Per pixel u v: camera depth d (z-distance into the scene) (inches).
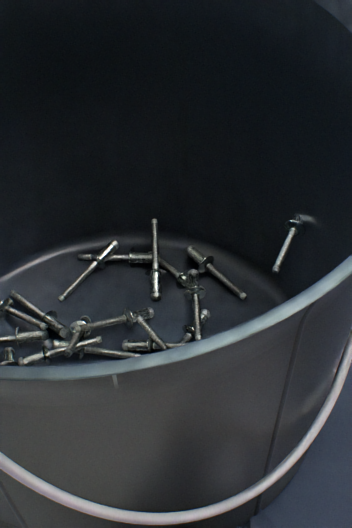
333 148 27.66
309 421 26.44
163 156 31.42
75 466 23.04
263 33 28.06
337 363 26.01
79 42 29.60
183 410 21.80
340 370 26.90
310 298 19.93
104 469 23.17
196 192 31.78
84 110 30.72
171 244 32.89
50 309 31.82
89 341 30.25
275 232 30.85
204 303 31.65
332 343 23.90
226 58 29.04
